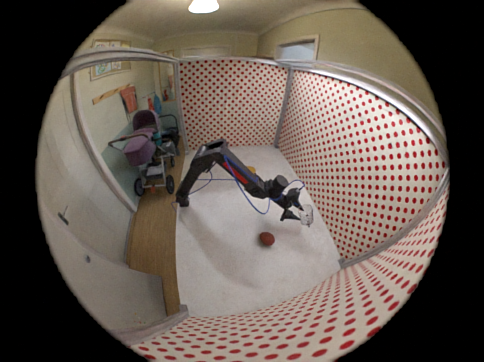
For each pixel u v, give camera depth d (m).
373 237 0.293
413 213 0.119
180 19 0.681
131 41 0.567
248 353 0.052
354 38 0.249
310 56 1.951
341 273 0.341
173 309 0.650
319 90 0.527
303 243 0.541
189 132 0.903
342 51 0.432
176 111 2.477
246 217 0.639
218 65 0.611
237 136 1.027
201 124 0.884
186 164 0.891
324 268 0.432
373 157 0.317
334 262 0.446
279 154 1.065
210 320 0.235
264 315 0.240
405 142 0.158
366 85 0.241
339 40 0.383
